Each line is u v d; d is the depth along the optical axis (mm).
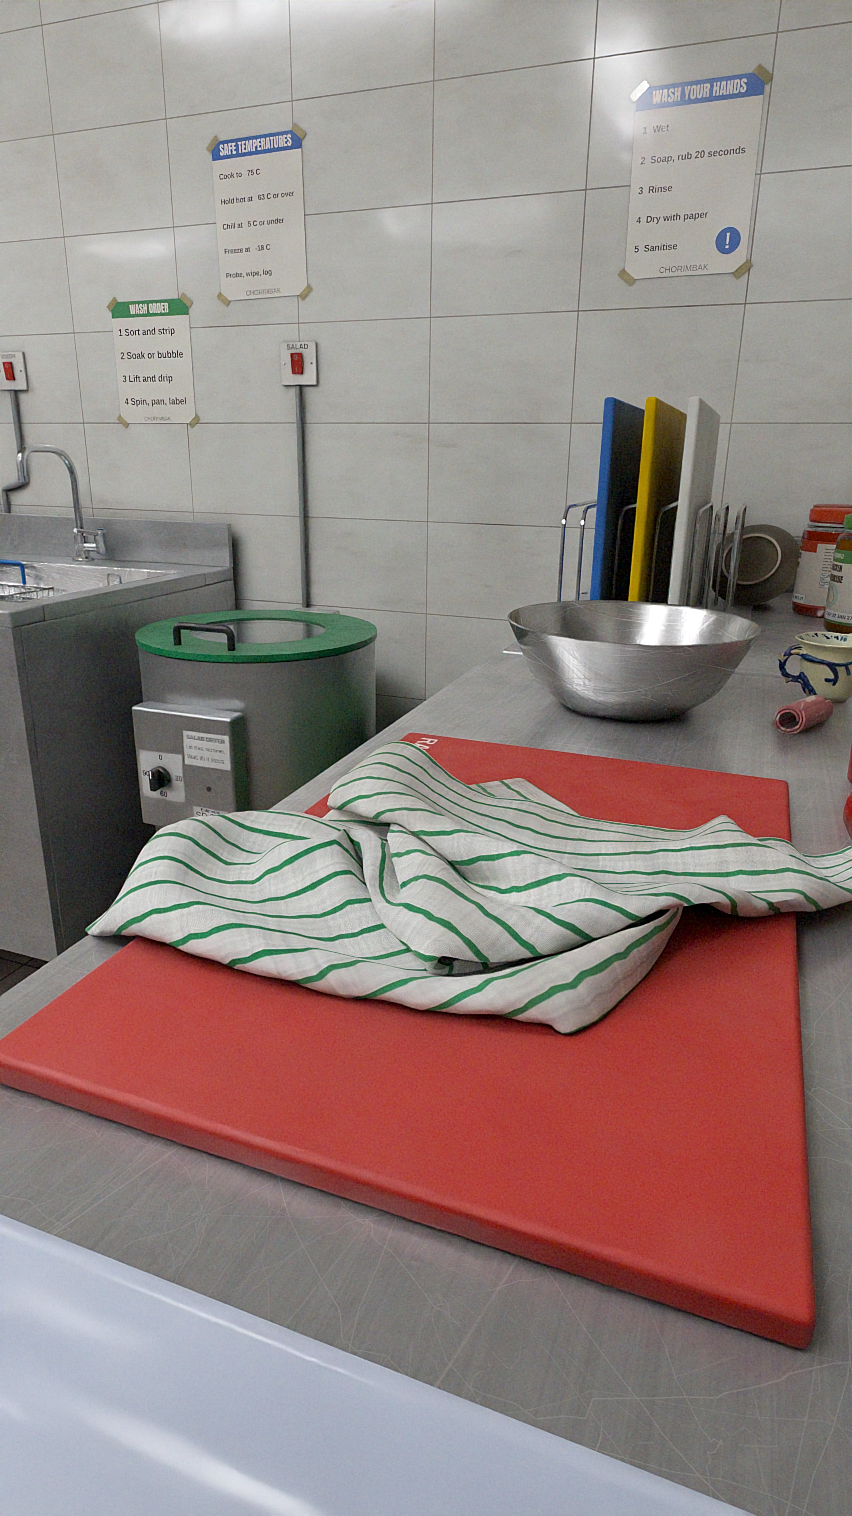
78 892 1689
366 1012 362
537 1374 234
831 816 604
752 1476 211
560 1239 259
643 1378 233
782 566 1412
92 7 1804
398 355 1789
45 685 1541
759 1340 244
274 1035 347
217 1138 299
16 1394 173
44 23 1851
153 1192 290
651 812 570
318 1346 167
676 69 1479
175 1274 261
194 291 1907
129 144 1862
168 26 1761
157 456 2063
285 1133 297
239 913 405
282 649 1493
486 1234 268
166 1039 343
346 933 408
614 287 1610
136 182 1882
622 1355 239
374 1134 297
